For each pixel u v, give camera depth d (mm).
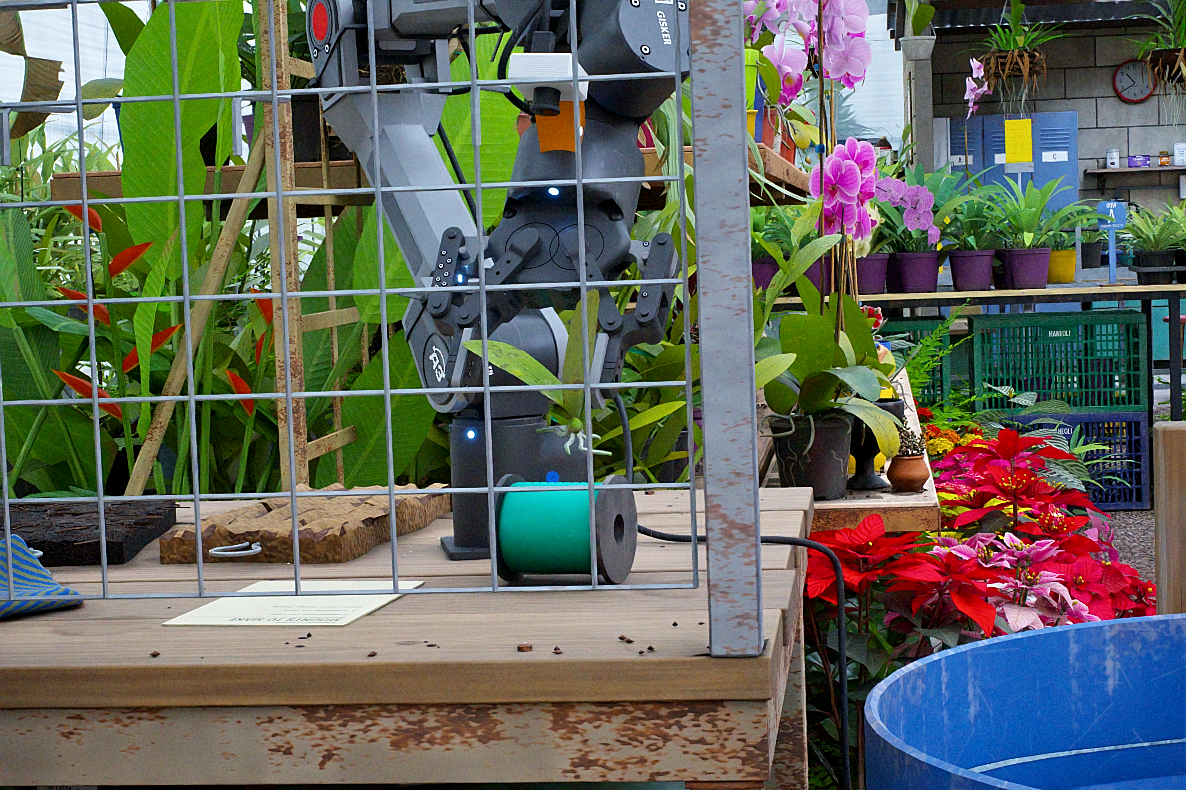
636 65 1264
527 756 1110
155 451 2924
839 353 4107
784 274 3338
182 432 3251
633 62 1263
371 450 3199
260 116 3203
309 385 3496
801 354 3682
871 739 1200
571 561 1319
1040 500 4481
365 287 2948
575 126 1103
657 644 1129
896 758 1149
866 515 3675
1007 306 14636
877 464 4117
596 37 1284
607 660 1098
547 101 1250
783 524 1565
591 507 1116
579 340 1216
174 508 1696
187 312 1133
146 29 3340
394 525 1130
